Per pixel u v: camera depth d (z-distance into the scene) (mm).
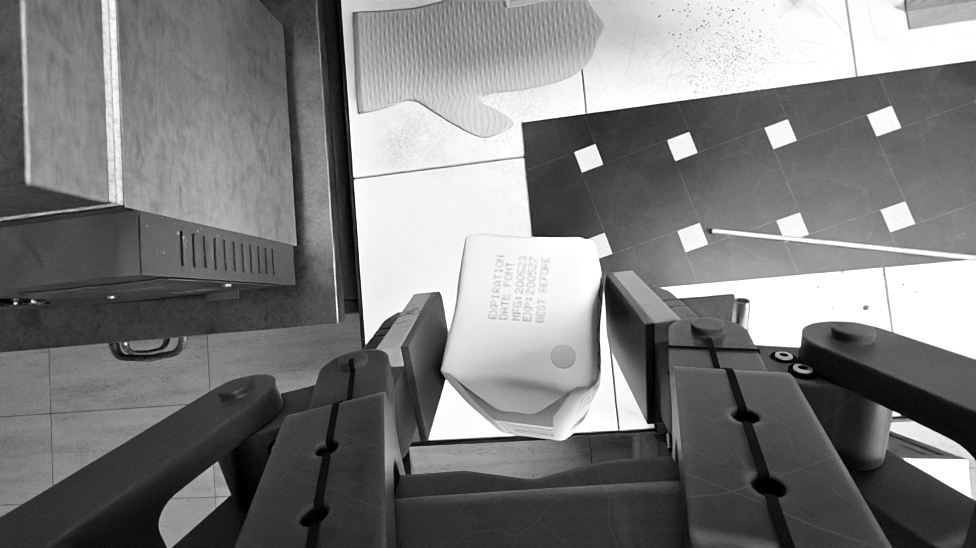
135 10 330
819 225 460
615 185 488
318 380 69
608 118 492
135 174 317
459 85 515
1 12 256
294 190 539
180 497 1381
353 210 528
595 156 492
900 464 62
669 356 65
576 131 496
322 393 65
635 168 486
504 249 104
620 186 487
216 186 398
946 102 450
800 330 460
